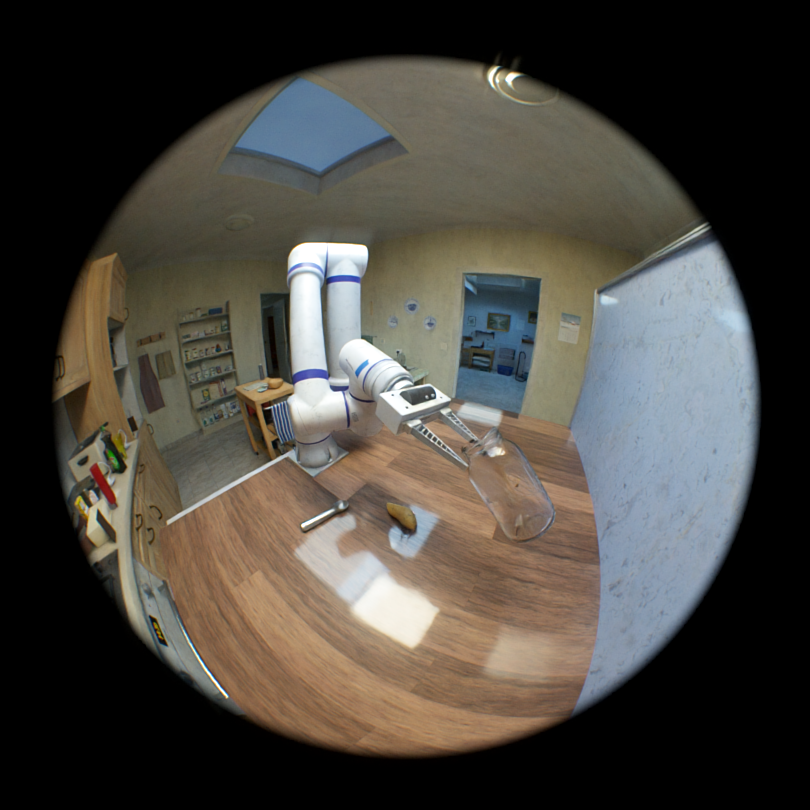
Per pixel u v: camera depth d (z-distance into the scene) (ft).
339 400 1.581
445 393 9.093
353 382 1.511
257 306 8.580
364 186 3.568
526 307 17.039
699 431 0.371
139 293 2.547
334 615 0.941
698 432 0.380
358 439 3.287
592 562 1.091
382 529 1.782
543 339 6.197
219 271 5.912
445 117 0.986
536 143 1.040
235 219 3.223
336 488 2.255
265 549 1.344
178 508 2.783
